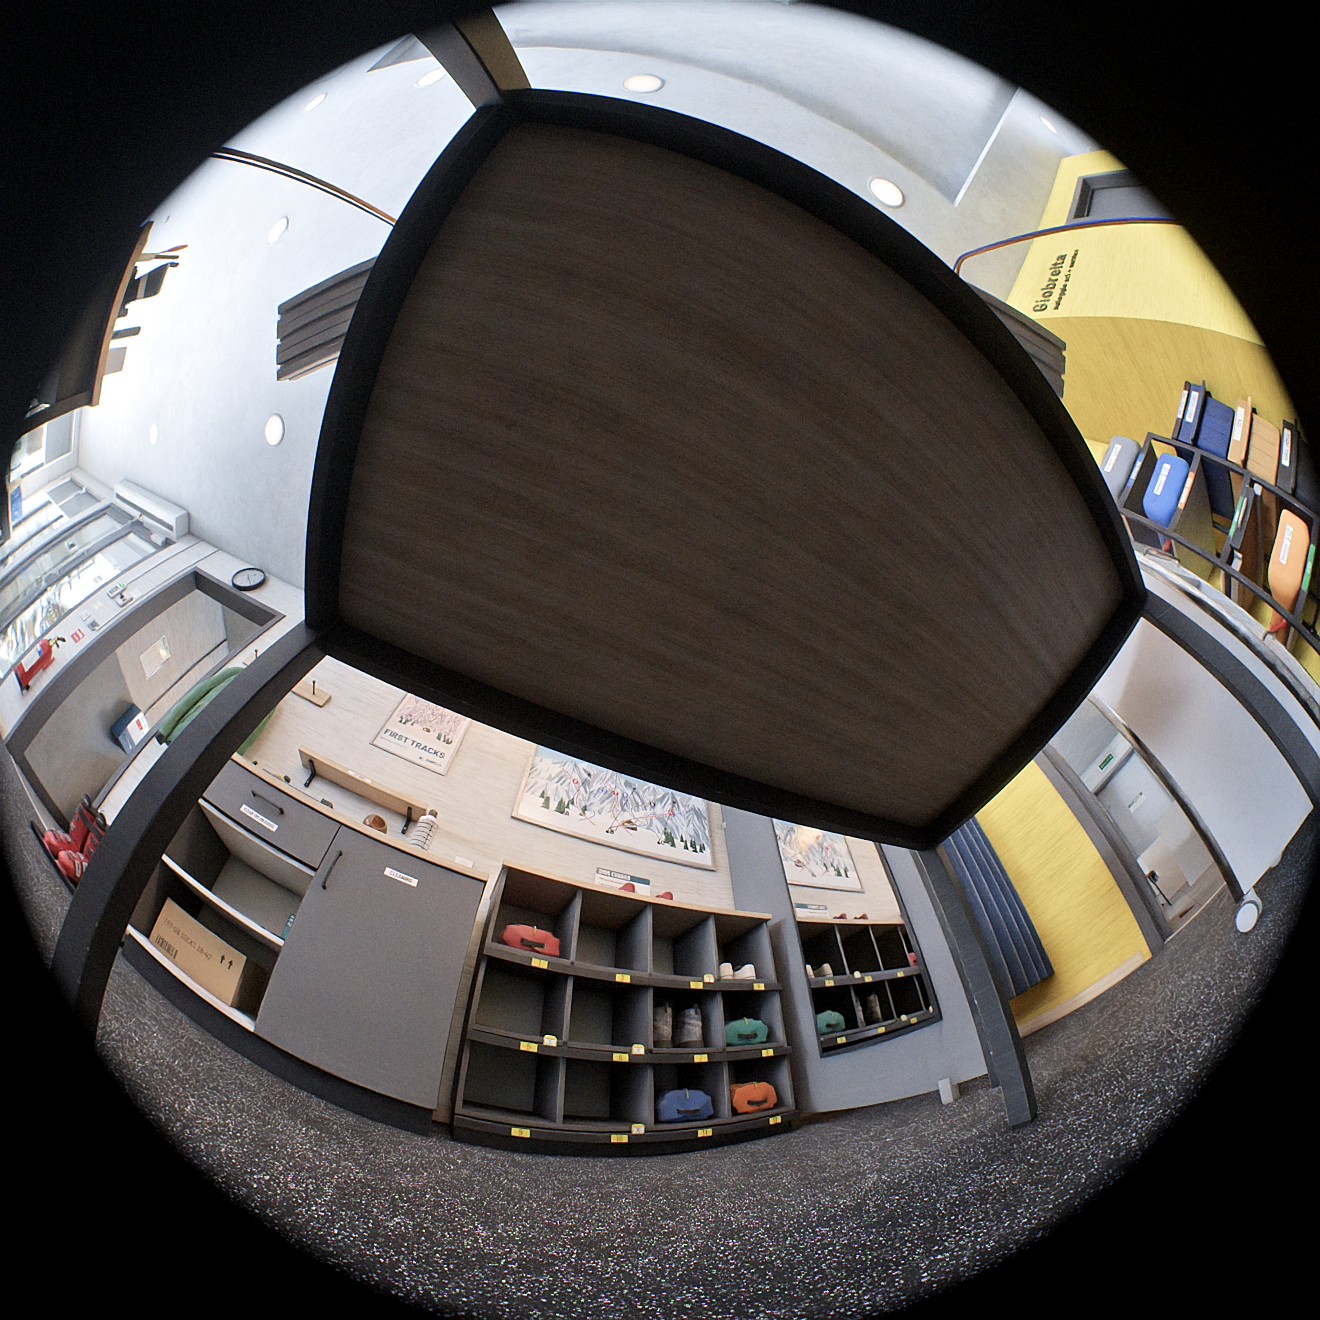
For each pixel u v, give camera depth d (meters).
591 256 0.248
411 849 1.082
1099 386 0.981
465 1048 0.735
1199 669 0.314
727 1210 0.238
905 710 0.556
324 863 0.877
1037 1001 0.942
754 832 2.153
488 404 0.328
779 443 0.359
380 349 0.267
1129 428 0.999
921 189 0.824
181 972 0.330
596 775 2.350
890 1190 0.174
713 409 0.341
